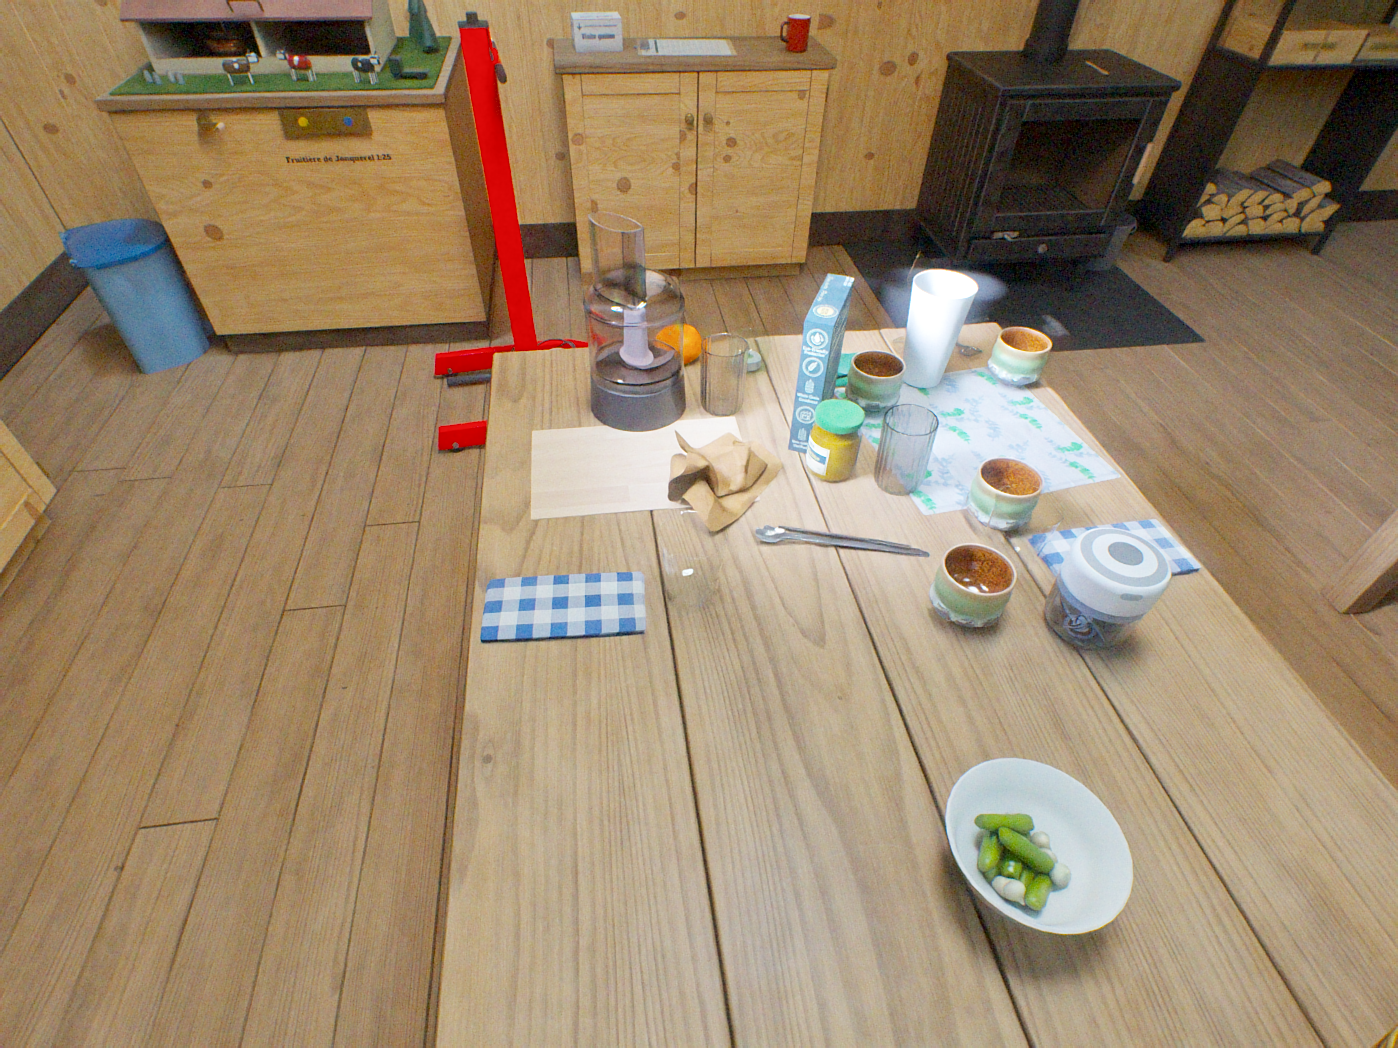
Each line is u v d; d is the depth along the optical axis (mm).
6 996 1205
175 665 1662
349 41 2386
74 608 1772
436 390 2438
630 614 798
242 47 2223
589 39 2441
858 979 562
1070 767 688
